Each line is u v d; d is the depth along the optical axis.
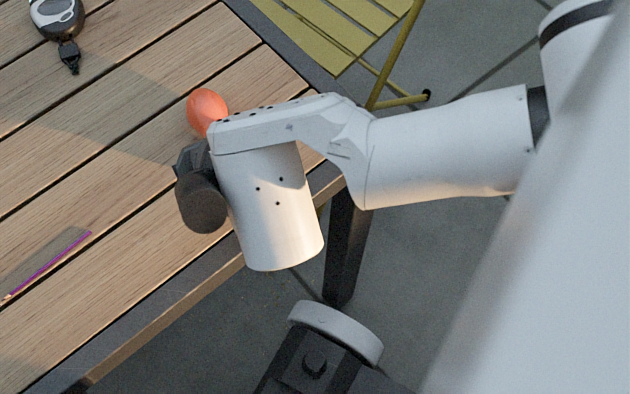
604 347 0.065
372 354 1.277
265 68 0.856
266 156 0.491
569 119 0.120
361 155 0.459
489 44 1.772
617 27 0.113
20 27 0.880
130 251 0.751
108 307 0.724
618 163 0.079
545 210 0.084
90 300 0.727
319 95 0.506
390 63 1.226
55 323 0.716
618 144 0.081
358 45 1.204
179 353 1.430
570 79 0.385
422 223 1.558
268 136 0.477
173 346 1.436
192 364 1.420
